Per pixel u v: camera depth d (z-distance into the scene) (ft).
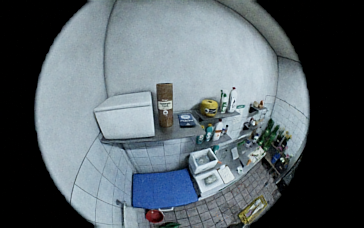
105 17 0.838
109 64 1.772
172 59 2.077
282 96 3.064
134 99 1.595
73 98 0.792
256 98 3.264
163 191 2.380
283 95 2.918
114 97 1.873
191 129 1.943
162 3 1.163
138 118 1.499
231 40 1.954
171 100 1.833
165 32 1.711
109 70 1.842
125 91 2.185
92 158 1.079
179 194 2.248
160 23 1.554
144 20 1.420
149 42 1.774
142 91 2.283
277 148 3.067
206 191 2.073
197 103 2.718
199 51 2.071
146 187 2.474
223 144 3.960
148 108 1.469
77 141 0.800
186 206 2.999
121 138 1.584
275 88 3.562
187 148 3.460
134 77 2.091
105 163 1.482
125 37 1.555
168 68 2.161
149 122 1.575
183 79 2.348
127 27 1.415
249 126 3.362
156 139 1.658
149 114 1.516
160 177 2.985
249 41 1.944
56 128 0.362
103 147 1.612
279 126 3.522
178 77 2.304
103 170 1.292
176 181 2.805
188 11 1.410
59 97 0.447
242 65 2.411
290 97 2.038
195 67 2.257
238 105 3.095
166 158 3.512
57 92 0.390
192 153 3.345
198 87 2.513
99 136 1.547
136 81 2.144
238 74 2.543
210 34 1.846
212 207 2.570
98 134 1.531
